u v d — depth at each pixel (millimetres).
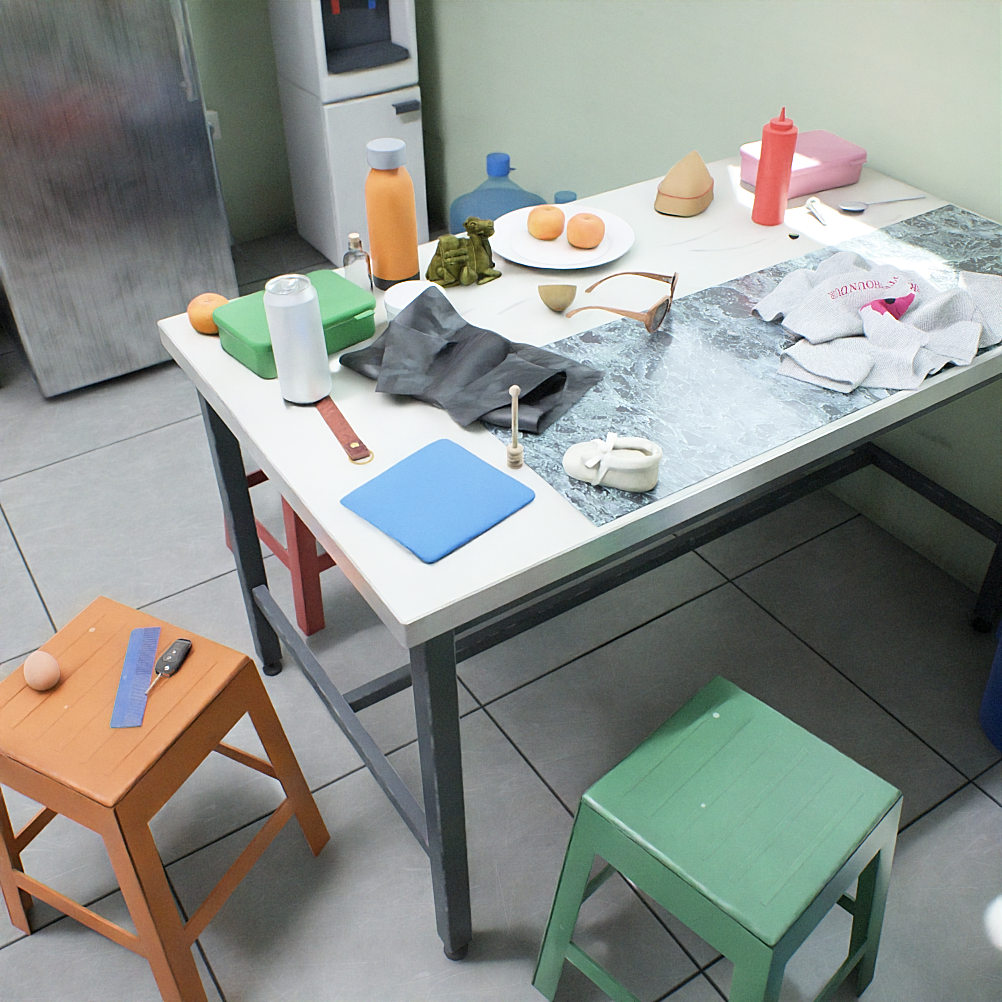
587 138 2728
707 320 1548
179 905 1648
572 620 2119
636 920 1617
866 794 1254
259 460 1338
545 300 1555
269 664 2010
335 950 1586
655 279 1583
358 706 1677
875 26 1895
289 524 1975
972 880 1659
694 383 1416
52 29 2269
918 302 1509
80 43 2314
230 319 1452
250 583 1859
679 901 1201
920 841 1715
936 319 1492
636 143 2571
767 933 1120
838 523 2340
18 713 1367
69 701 1382
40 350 2624
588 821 1271
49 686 1385
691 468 1271
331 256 3320
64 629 1485
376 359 1447
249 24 3139
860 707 1935
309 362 1348
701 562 2247
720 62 2245
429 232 3532
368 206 1559
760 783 1269
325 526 1200
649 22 2383
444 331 1520
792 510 2377
